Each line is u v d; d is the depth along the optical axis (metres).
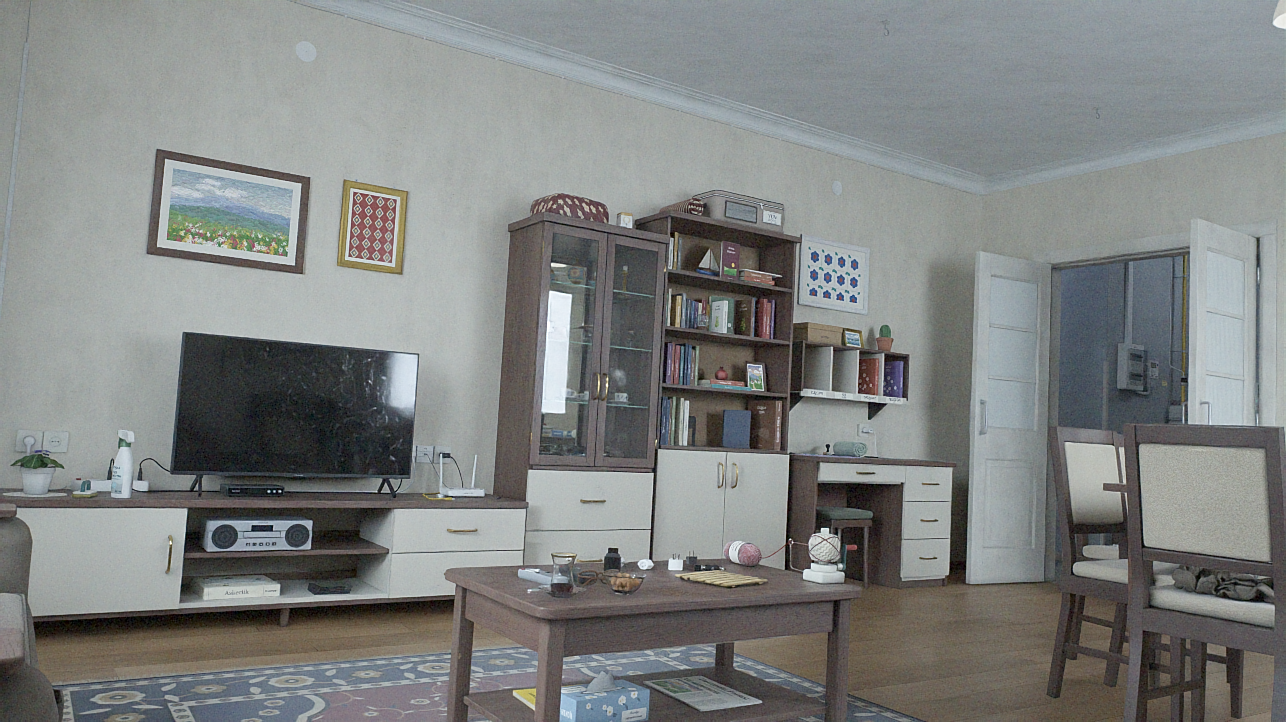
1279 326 5.247
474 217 4.752
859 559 5.917
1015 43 4.555
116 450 3.858
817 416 5.993
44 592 3.289
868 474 5.497
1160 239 5.825
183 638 3.495
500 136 4.844
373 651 3.456
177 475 3.978
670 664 3.492
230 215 4.116
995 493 6.105
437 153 4.655
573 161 5.075
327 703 2.793
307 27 4.329
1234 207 5.497
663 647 2.295
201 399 3.787
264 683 2.963
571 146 5.071
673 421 5.114
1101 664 3.901
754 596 2.392
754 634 2.451
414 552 4.403
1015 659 3.907
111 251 3.870
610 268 4.715
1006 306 6.237
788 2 4.257
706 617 2.368
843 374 5.955
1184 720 3.126
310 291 4.300
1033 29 4.394
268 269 4.187
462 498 4.304
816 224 6.040
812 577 2.674
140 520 3.457
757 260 5.728
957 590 5.724
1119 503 3.530
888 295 6.384
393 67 4.546
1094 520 3.420
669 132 5.429
